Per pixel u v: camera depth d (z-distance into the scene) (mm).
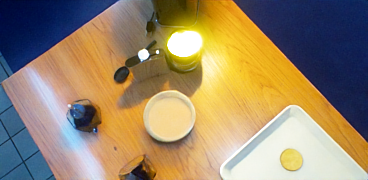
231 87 807
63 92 844
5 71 1897
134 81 835
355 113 1645
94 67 857
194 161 762
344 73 1711
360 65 1716
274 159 743
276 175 733
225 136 773
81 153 792
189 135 781
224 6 875
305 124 756
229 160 734
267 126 749
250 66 819
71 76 856
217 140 772
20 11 2011
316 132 745
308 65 1742
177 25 851
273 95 792
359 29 1776
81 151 794
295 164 732
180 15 804
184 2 748
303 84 793
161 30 871
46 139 811
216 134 776
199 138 777
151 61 751
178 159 767
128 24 886
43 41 1934
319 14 1823
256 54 827
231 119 784
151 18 880
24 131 1777
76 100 834
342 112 1653
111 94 831
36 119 829
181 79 825
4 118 1811
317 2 1846
